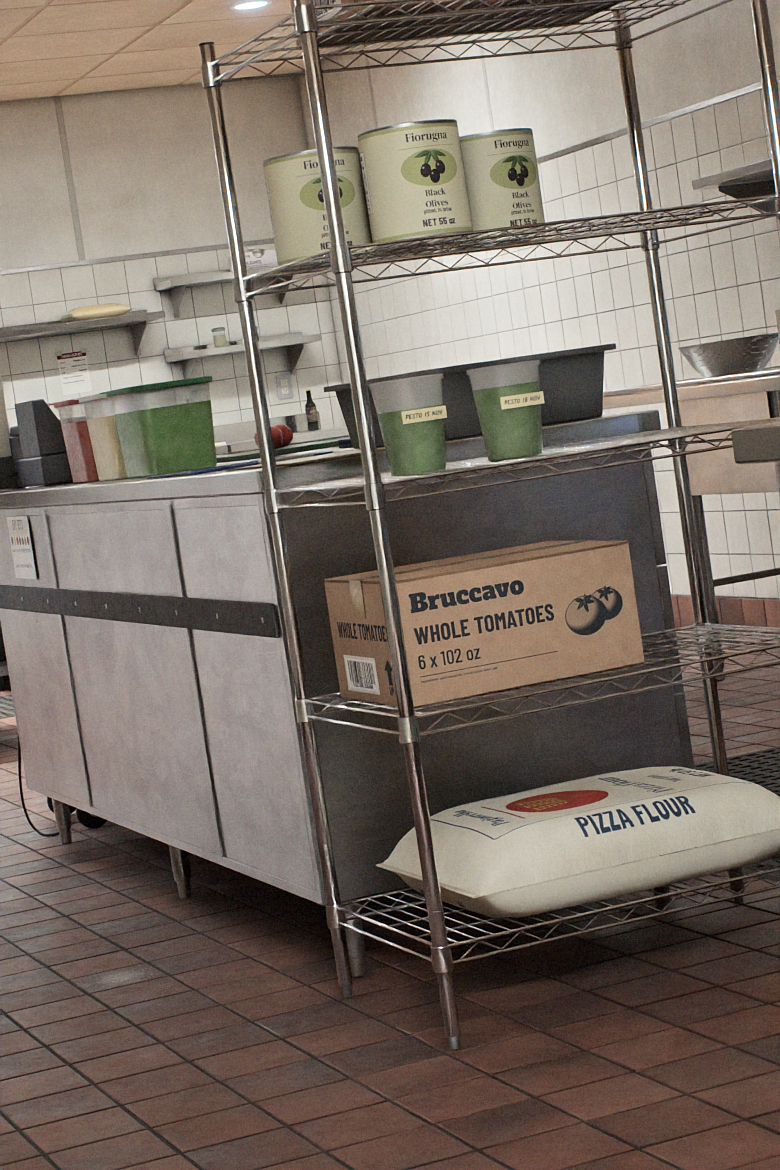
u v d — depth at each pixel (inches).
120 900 213.85
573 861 153.73
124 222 459.98
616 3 161.46
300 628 167.84
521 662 154.72
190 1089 149.18
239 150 467.86
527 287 393.80
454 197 150.63
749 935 167.77
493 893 162.62
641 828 155.84
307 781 168.24
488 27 163.43
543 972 165.71
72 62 417.50
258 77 163.39
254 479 167.06
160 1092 149.52
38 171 453.88
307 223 157.14
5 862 242.73
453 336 423.58
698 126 335.84
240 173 468.02
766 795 159.80
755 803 158.92
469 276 413.41
